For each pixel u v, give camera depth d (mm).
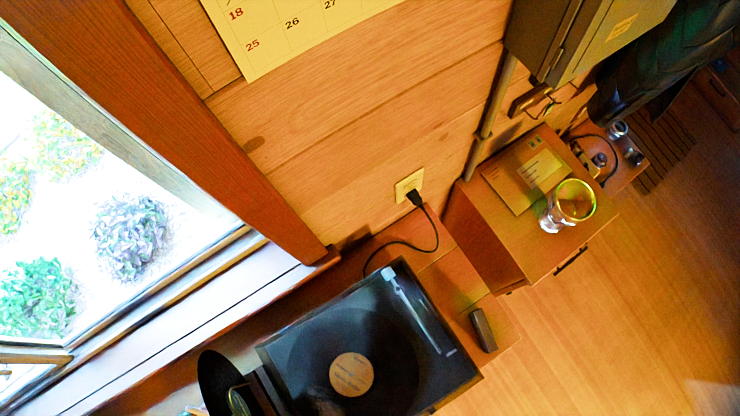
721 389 1342
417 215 996
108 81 214
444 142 720
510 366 1552
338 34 330
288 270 831
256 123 372
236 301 818
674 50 593
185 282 826
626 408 1409
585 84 967
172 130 287
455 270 939
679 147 1777
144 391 907
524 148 989
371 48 373
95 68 200
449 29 415
